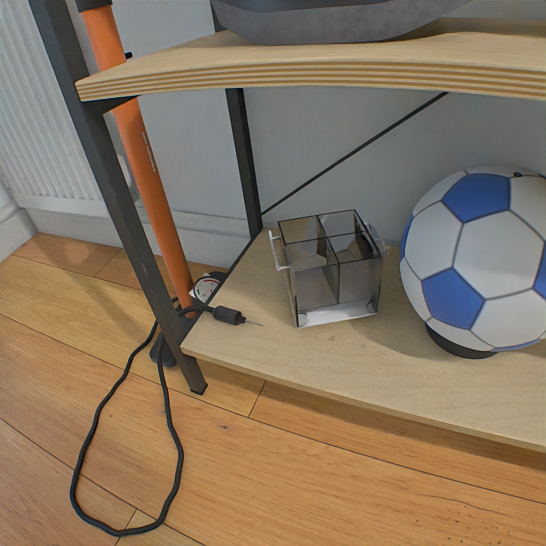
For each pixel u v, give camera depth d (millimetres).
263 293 574
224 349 500
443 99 451
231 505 466
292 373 458
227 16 268
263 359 480
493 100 423
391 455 489
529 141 435
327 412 556
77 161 692
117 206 362
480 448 472
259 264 629
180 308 751
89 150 324
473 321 334
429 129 487
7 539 443
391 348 465
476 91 172
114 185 349
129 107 452
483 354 424
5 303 868
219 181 713
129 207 375
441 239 339
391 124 506
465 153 486
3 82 629
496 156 468
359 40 225
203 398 603
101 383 647
